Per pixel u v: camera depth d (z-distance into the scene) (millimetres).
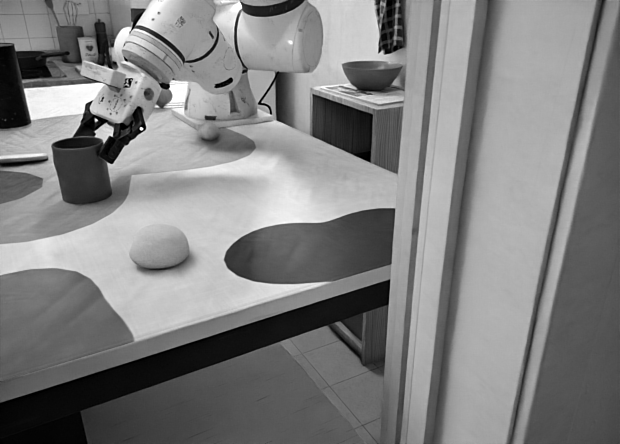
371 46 1990
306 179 1051
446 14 414
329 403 1429
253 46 1318
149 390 1476
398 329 597
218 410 1407
